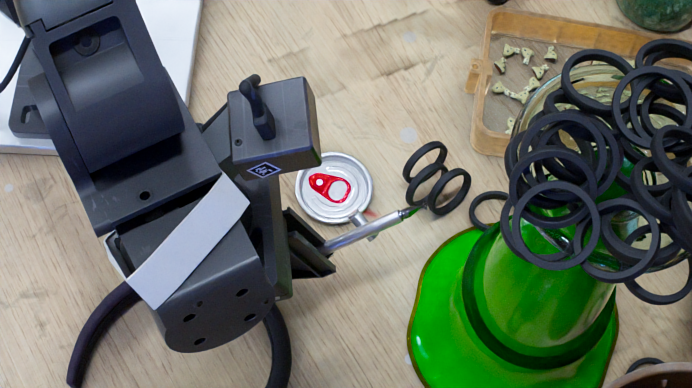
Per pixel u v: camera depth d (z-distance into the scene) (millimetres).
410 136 779
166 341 476
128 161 476
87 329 688
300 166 496
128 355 703
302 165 495
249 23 816
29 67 766
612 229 448
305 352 709
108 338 708
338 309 722
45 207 746
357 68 801
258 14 819
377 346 712
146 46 431
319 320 718
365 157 770
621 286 735
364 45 810
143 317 715
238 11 820
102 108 429
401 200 757
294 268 663
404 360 708
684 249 428
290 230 634
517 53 806
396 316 721
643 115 464
